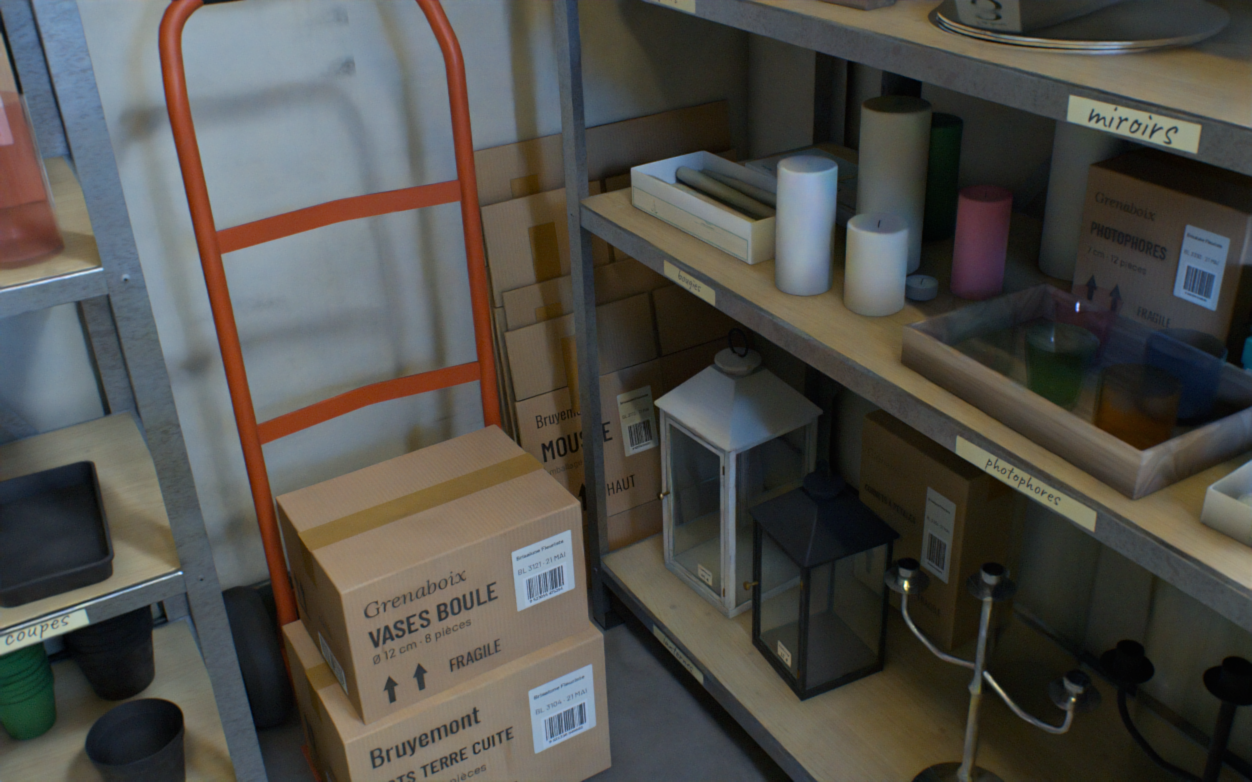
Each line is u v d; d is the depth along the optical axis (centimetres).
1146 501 101.5
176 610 190.5
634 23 195.6
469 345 202.7
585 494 209.8
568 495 158.1
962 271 137.1
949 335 125.9
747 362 176.2
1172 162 126.3
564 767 171.3
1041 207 162.2
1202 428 103.0
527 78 189.4
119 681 172.5
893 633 182.0
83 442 165.6
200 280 174.5
